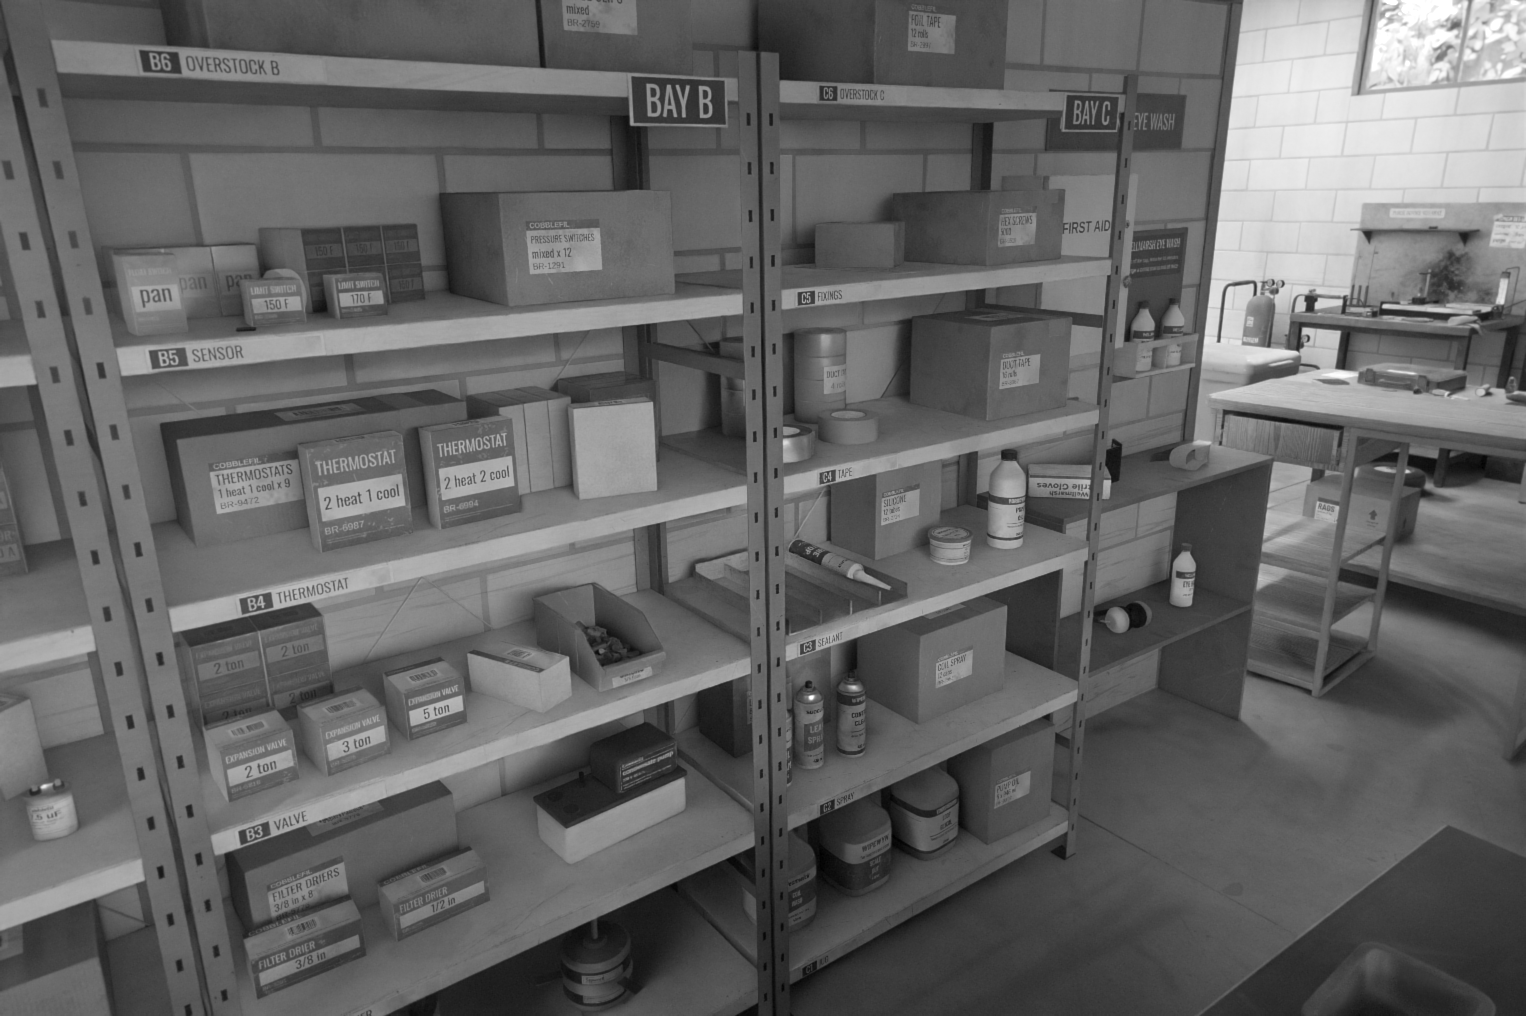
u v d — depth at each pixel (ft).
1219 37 10.280
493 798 7.433
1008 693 8.774
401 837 6.370
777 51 6.959
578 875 6.573
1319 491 15.426
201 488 5.288
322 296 5.317
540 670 5.917
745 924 7.983
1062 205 7.784
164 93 4.891
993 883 9.019
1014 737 8.803
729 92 5.623
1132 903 8.757
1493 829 9.698
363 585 5.056
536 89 5.013
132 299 4.530
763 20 7.008
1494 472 20.305
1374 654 13.105
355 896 6.266
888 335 8.636
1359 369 22.749
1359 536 12.630
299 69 4.410
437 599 6.850
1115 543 11.216
